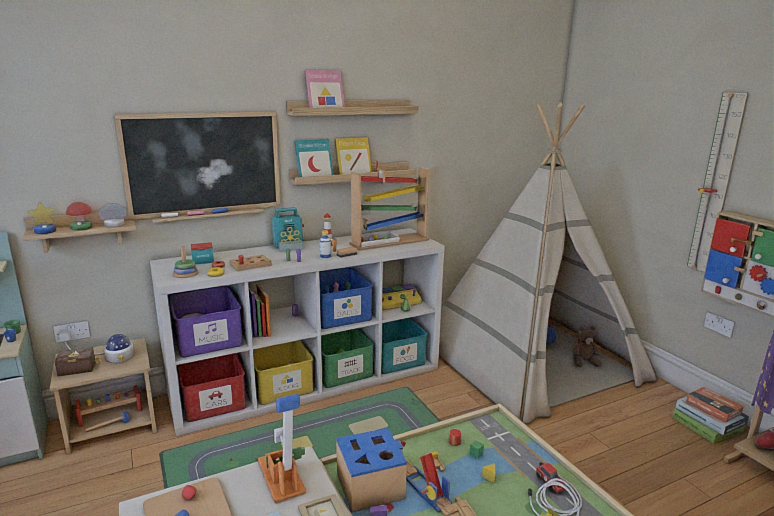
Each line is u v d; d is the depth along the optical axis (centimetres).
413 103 309.0
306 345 299.5
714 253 268.6
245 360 277.3
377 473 156.0
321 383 287.6
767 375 223.9
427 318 317.2
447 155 329.6
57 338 260.4
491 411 205.0
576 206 295.4
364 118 298.4
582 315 347.6
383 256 281.3
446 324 335.5
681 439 262.4
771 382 225.9
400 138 311.9
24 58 223.7
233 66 260.5
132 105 246.3
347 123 294.8
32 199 239.7
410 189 295.0
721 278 267.1
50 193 242.1
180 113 254.6
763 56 246.1
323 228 306.9
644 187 310.6
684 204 290.0
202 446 251.5
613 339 331.9
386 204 320.6
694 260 287.5
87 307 263.1
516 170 356.9
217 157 268.5
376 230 322.8
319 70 278.5
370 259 278.3
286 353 310.8
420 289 320.2
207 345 255.1
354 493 155.4
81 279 258.2
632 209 319.8
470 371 308.2
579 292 336.4
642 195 312.5
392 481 158.9
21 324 249.3
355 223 286.7
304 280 286.5
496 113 336.5
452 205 342.2
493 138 341.1
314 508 145.0
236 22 255.4
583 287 330.0
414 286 326.5
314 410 280.6
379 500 159.4
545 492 166.1
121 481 230.2
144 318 276.9
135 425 256.6
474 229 355.8
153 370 286.2
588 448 255.1
